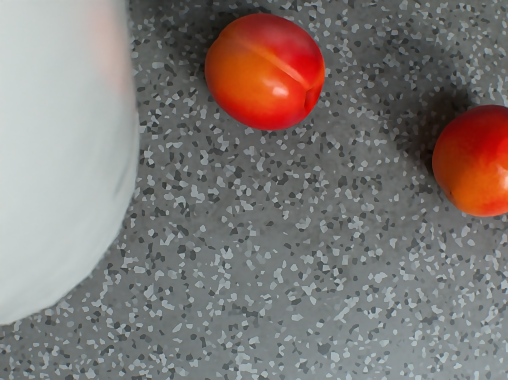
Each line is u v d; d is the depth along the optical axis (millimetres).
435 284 231
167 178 235
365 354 229
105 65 52
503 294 231
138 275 232
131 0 241
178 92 238
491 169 193
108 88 57
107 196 82
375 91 237
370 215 234
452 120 216
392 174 235
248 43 196
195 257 233
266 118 205
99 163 67
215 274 232
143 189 235
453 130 207
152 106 237
